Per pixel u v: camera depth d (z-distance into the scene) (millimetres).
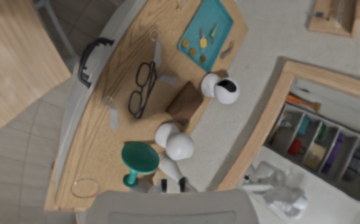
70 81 943
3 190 774
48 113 909
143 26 283
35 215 1028
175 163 426
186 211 143
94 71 379
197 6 336
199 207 149
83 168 317
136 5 352
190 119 487
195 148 506
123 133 355
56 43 784
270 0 482
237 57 513
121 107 327
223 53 454
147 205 151
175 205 152
